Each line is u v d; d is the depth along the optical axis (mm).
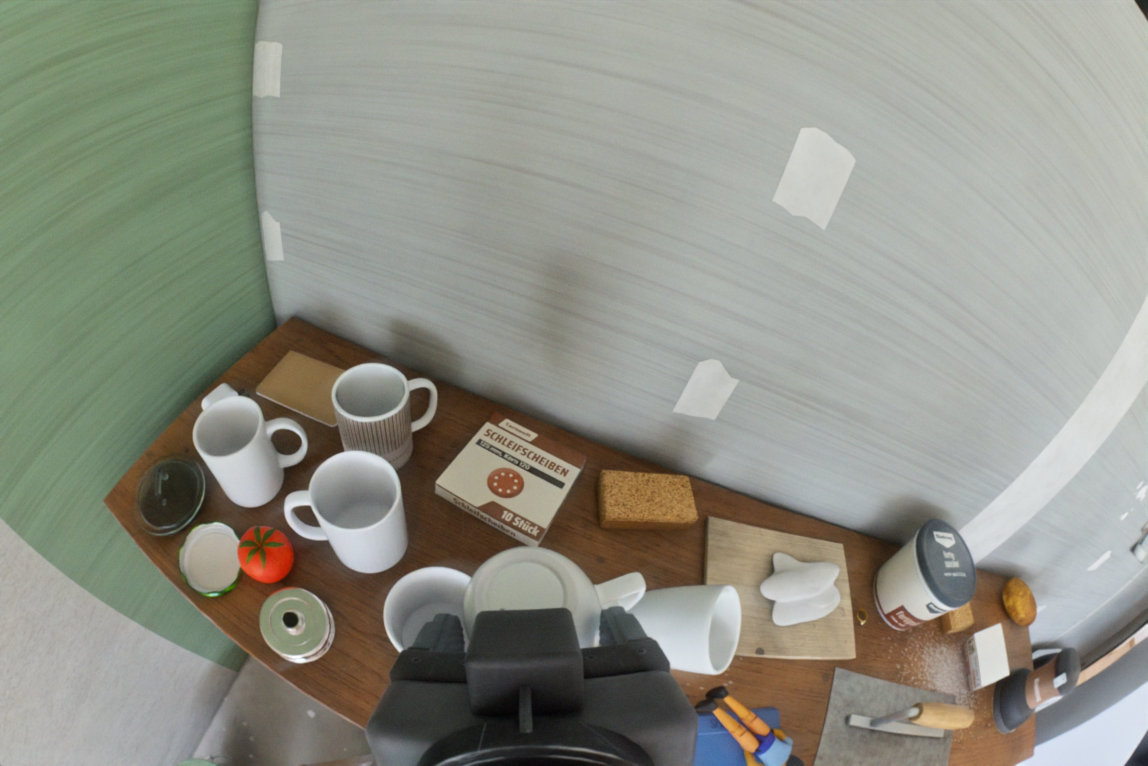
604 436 556
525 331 493
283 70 358
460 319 512
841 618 401
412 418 522
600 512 469
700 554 460
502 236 428
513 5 279
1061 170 167
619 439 551
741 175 322
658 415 507
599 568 428
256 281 558
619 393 506
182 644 493
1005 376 312
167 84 254
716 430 494
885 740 275
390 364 581
